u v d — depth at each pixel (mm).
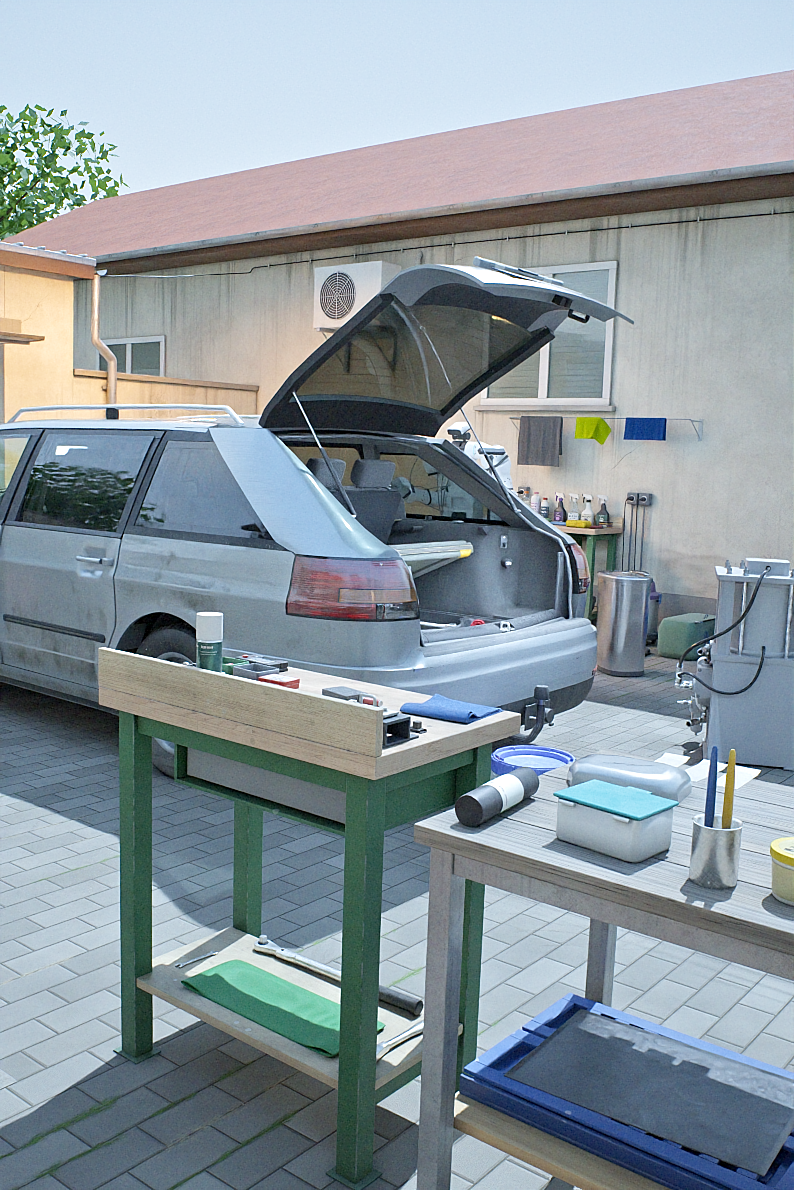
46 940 2907
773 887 1369
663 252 8096
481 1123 1673
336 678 2437
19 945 2870
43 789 4190
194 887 3308
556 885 1493
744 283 7735
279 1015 2192
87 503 4712
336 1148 1983
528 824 1630
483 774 2142
